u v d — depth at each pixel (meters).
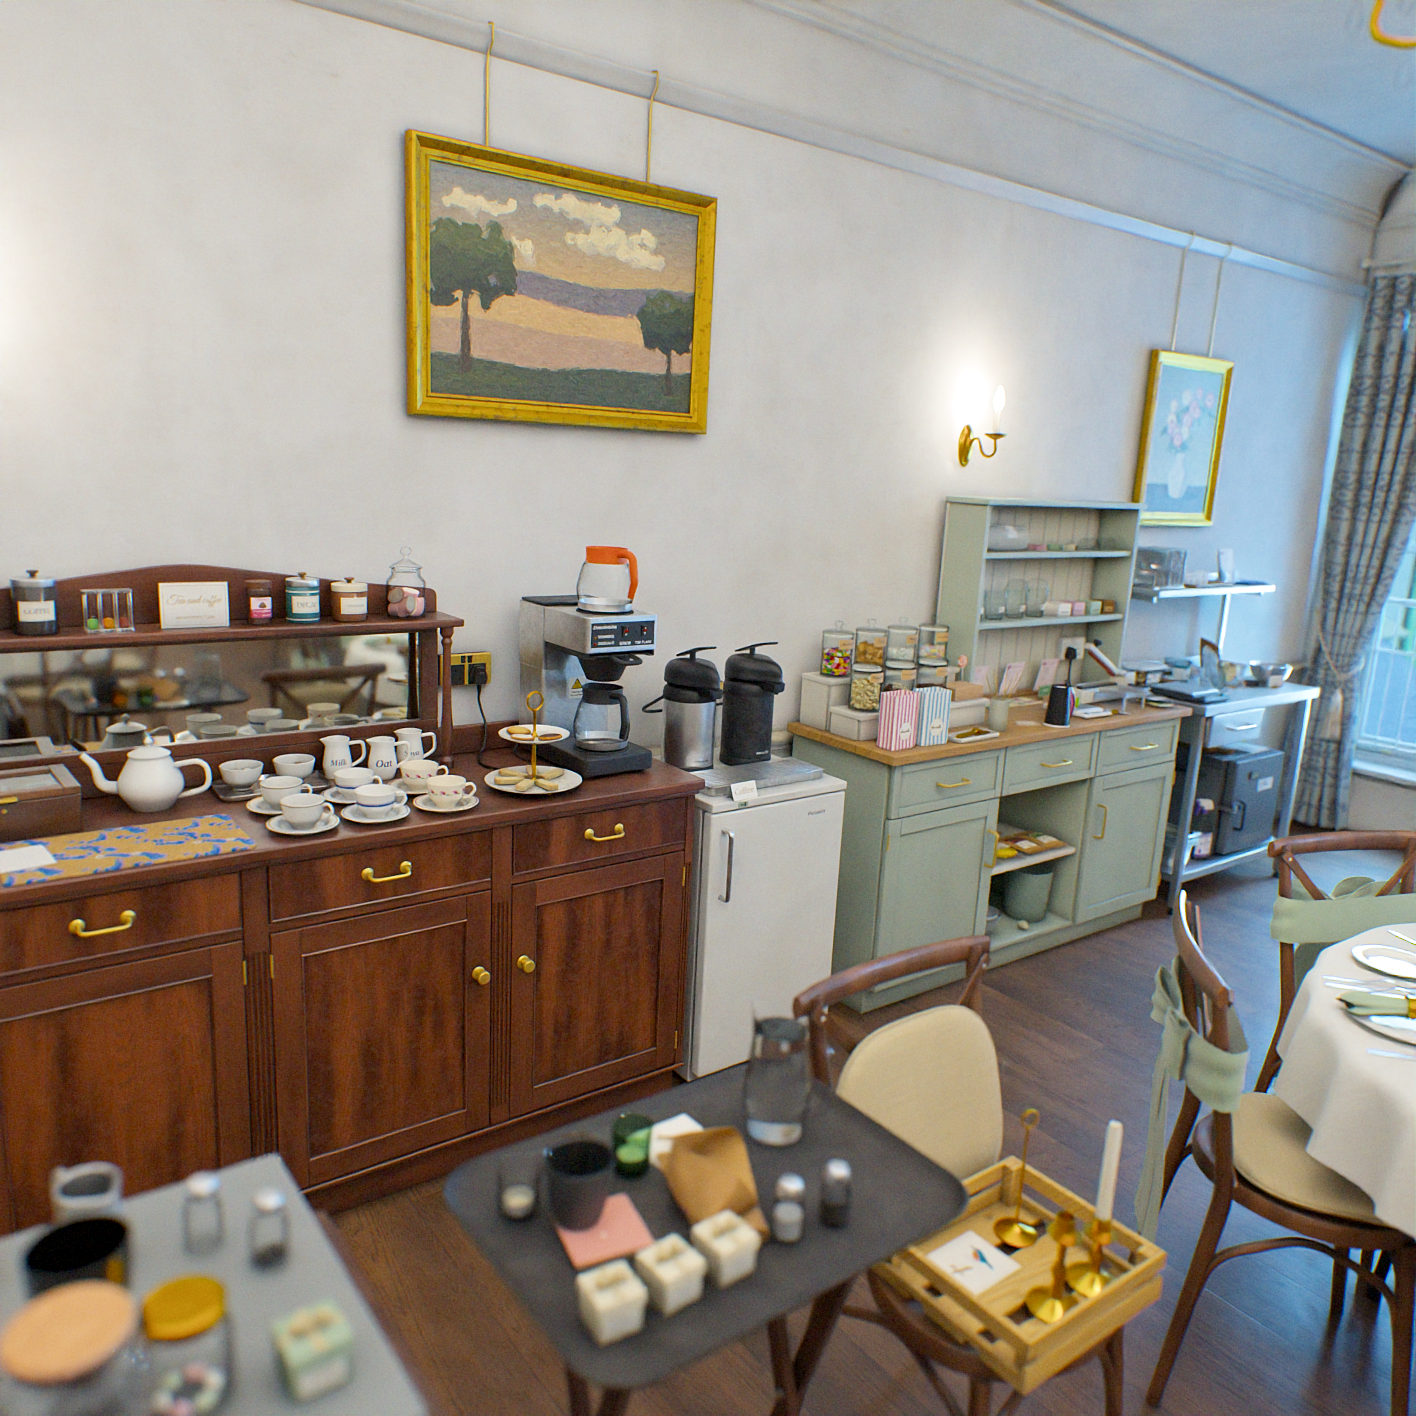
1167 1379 2.122
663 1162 1.535
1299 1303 2.425
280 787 2.426
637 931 2.884
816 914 3.238
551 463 3.065
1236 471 5.147
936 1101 1.924
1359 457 5.479
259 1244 1.190
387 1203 2.600
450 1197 1.433
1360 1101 1.909
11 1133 2.085
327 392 2.675
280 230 2.541
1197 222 4.587
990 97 3.761
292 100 2.502
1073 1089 3.234
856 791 3.527
